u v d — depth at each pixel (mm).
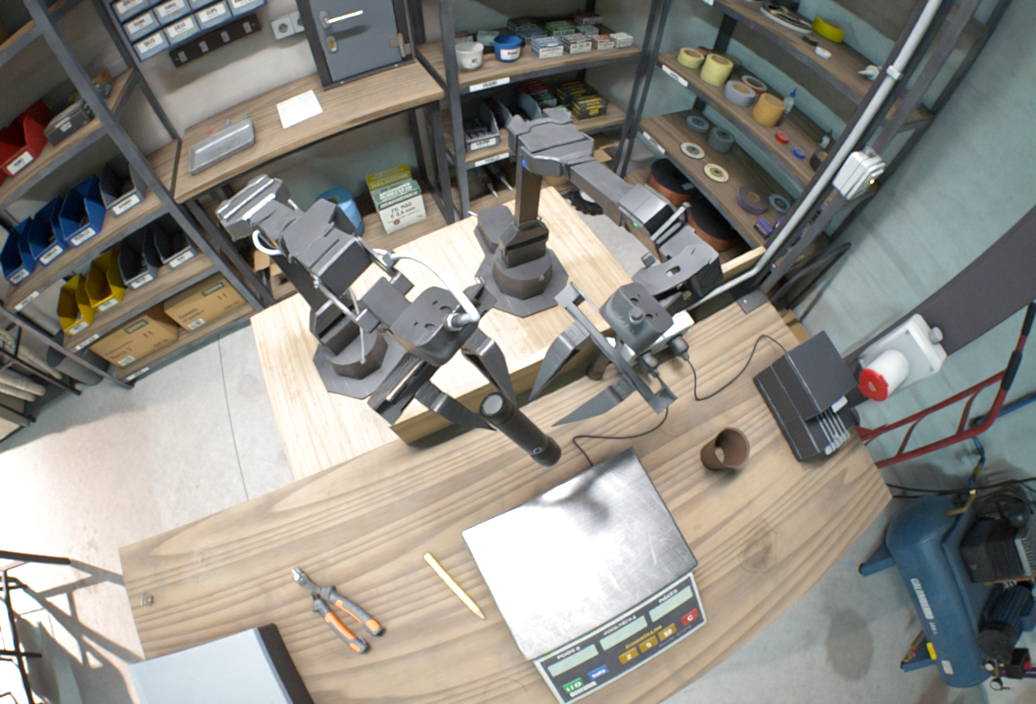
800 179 1160
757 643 1193
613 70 2057
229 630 540
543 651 467
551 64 1409
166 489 1480
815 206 607
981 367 940
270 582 591
